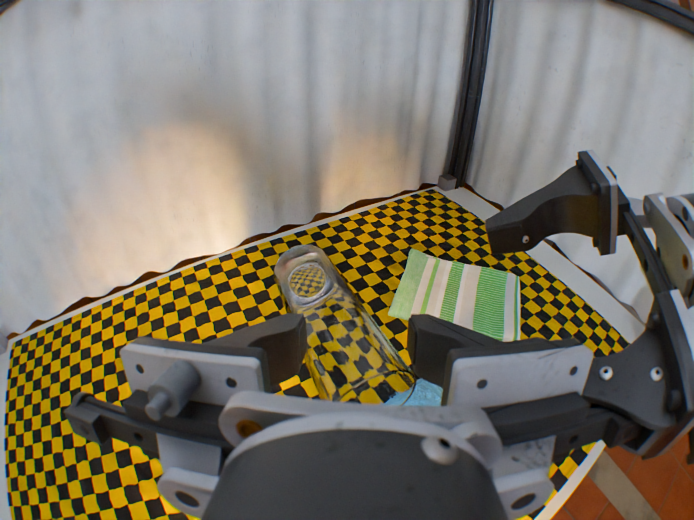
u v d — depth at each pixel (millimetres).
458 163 850
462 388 71
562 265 660
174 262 621
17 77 225
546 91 575
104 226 481
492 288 579
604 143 509
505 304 543
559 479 311
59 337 447
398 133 735
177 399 60
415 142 789
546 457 57
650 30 281
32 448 266
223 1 375
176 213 568
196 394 74
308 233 714
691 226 72
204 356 74
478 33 604
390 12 532
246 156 589
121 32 310
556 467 326
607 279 603
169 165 504
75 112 340
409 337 142
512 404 72
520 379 71
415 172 846
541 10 478
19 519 155
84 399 70
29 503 190
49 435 298
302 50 498
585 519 672
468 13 608
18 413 300
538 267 651
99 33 284
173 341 81
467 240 714
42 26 210
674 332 57
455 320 526
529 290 596
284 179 664
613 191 117
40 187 359
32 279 416
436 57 654
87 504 240
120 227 513
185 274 604
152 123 442
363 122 691
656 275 88
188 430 67
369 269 632
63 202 400
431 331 121
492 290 575
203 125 488
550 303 569
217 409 72
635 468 765
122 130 406
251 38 442
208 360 72
